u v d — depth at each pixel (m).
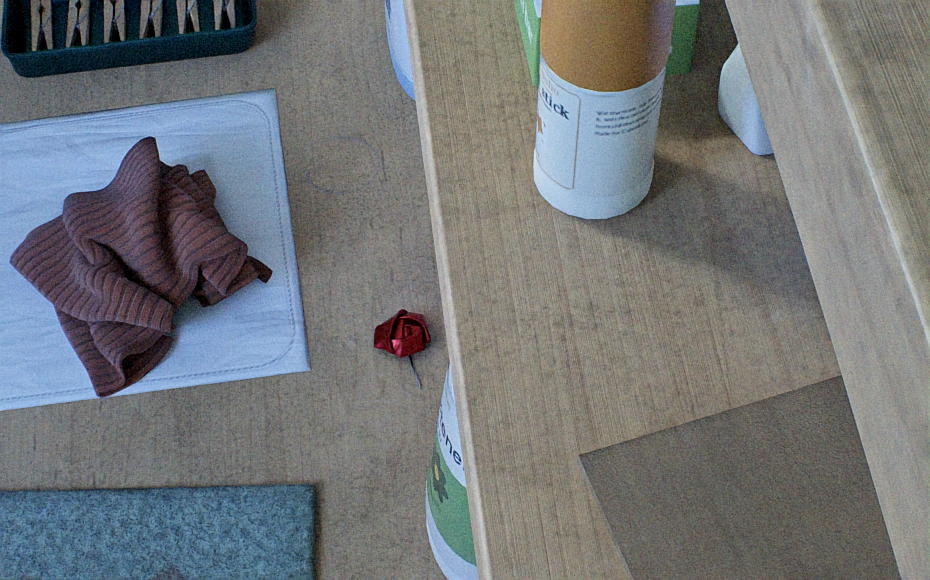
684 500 0.483
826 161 0.168
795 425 0.500
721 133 0.582
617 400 0.510
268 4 1.310
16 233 1.158
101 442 1.049
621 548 0.473
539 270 0.542
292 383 1.079
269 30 1.291
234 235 1.157
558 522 0.483
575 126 0.521
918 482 0.148
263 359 1.090
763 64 0.190
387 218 1.169
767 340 0.525
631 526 0.478
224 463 1.040
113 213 1.100
